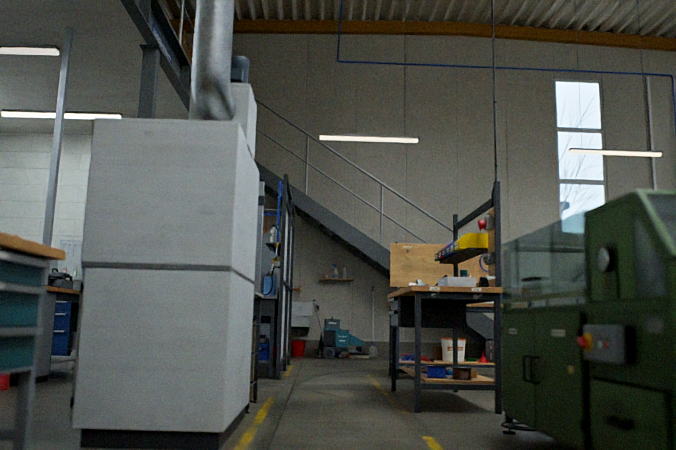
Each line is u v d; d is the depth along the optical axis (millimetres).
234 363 3208
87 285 2958
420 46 12629
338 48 11844
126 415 2867
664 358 1942
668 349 1915
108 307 2945
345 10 12311
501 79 12566
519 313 3374
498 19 12435
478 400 5121
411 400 5026
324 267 11834
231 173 3069
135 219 3017
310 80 12436
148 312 2947
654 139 12461
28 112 8270
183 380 2901
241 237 3351
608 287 2314
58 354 8153
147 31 5942
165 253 2995
